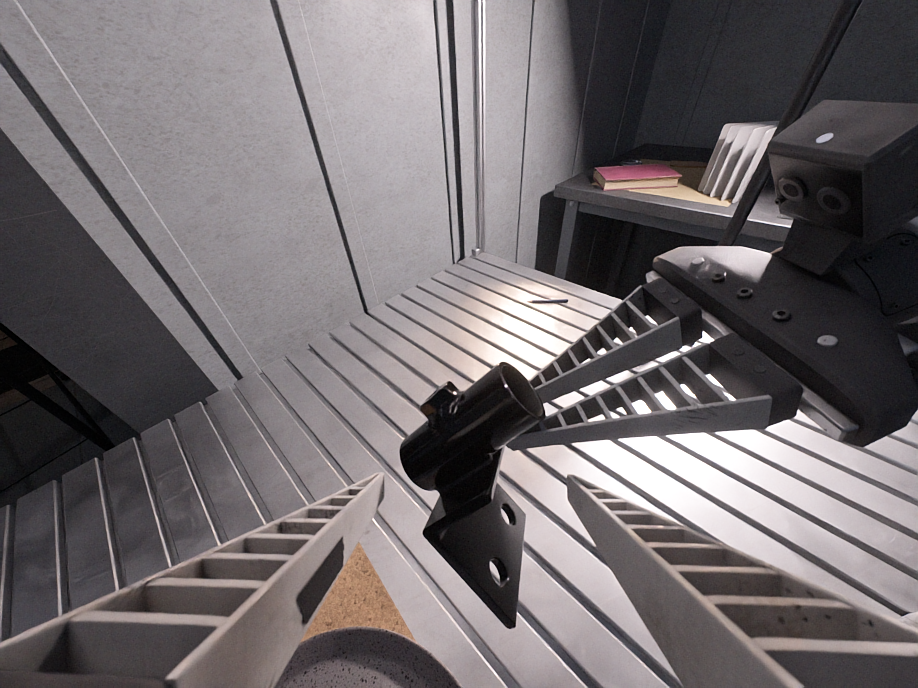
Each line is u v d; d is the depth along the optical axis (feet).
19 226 1.281
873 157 0.361
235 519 1.377
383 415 1.768
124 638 0.211
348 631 1.007
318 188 1.983
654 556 0.283
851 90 3.129
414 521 1.319
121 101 1.324
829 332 0.458
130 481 1.546
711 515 1.257
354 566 1.207
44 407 3.414
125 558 1.296
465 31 2.180
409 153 2.293
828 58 1.168
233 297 1.928
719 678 0.207
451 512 0.583
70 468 4.775
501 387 0.578
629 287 5.631
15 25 1.089
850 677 0.183
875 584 1.071
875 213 0.403
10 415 5.657
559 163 3.566
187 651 0.208
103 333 1.591
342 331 2.295
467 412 0.613
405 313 2.402
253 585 0.248
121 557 1.337
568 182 3.429
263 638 0.236
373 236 2.389
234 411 1.820
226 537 1.331
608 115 3.810
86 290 1.486
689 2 3.565
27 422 5.508
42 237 1.332
